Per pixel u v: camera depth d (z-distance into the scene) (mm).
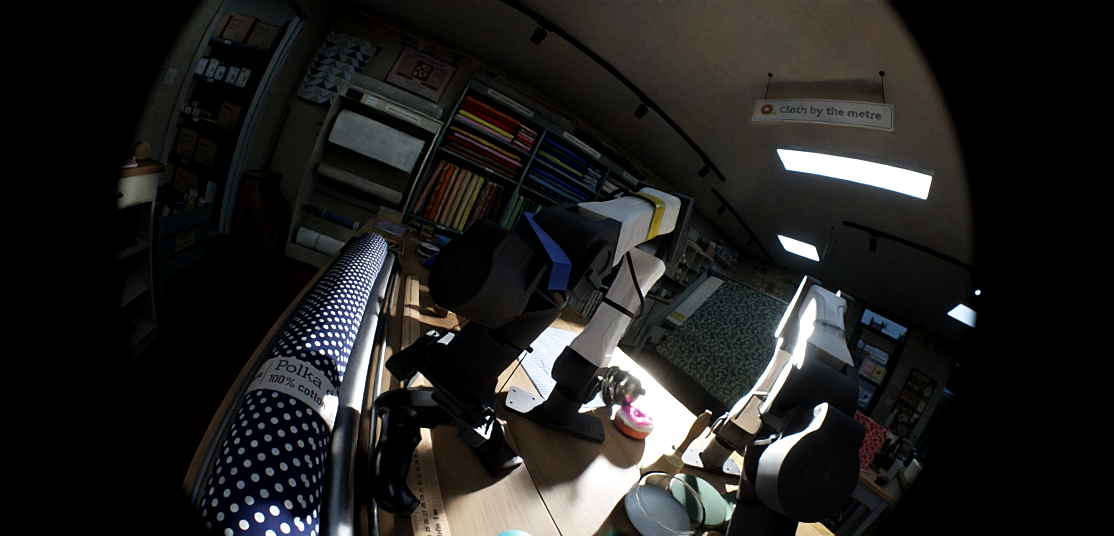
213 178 1413
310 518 90
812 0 473
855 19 388
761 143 1683
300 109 1870
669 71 1533
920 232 915
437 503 221
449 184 2490
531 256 210
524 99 2483
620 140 3203
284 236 2112
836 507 59
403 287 724
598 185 3122
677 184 3698
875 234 1414
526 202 2849
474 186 2600
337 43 1757
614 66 1780
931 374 1358
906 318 2022
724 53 1105
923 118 415
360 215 2460
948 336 1168
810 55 731
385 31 1936
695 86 1540
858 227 1578
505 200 2872
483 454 318
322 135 1839
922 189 667
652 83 1771
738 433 416
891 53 358
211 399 557
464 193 2697
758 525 107
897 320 2209
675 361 1974
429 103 2133
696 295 2332
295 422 134
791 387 159
